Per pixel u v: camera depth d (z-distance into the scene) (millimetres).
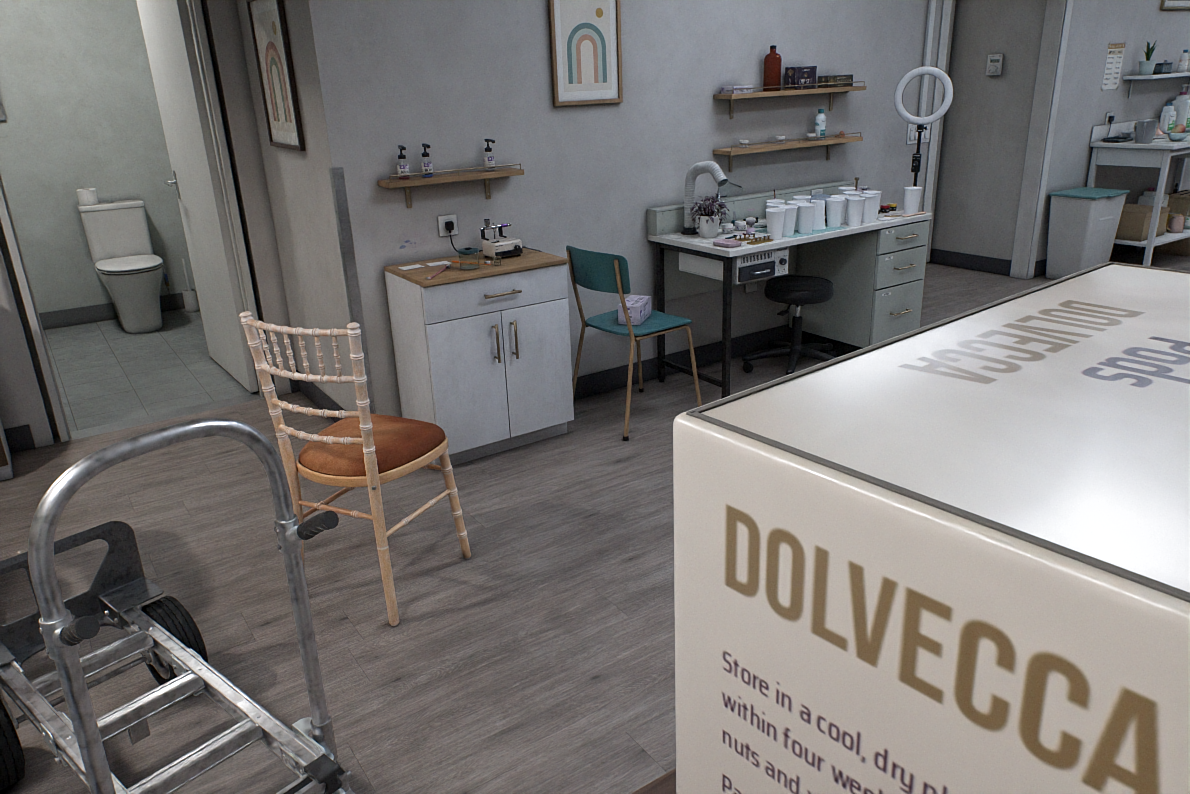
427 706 2236
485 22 3542
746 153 4328
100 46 5689
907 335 94
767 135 4554
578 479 3451
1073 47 5867
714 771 83
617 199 4128
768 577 71
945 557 57
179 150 4570
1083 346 89
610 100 3940
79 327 5948
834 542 64
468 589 2737
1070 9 5718
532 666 2370
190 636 2236
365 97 3352
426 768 2037
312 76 3305
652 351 4498
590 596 2676
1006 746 57
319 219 3636
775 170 4650
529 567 2846
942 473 63
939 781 63
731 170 4469
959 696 59
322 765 1673
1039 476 62
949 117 6529
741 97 4217
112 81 5772
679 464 76
